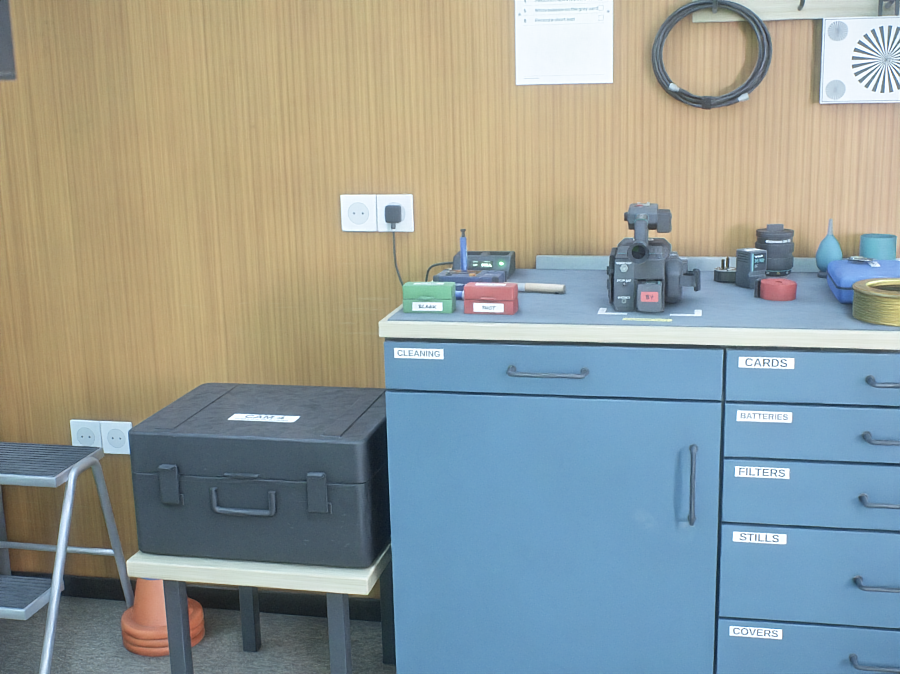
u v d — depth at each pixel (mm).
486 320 2025
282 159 2656
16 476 2578
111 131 2732
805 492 1958
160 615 2725
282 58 2603
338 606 2229
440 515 2113
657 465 2004
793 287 2126
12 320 2903
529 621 2122
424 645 2179
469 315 2071
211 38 2628
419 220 2618
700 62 2411
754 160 2432
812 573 1986
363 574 2187
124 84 2699
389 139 2591
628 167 2491
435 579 2144
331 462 2164
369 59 2561
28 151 2790
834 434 1926
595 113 2481
